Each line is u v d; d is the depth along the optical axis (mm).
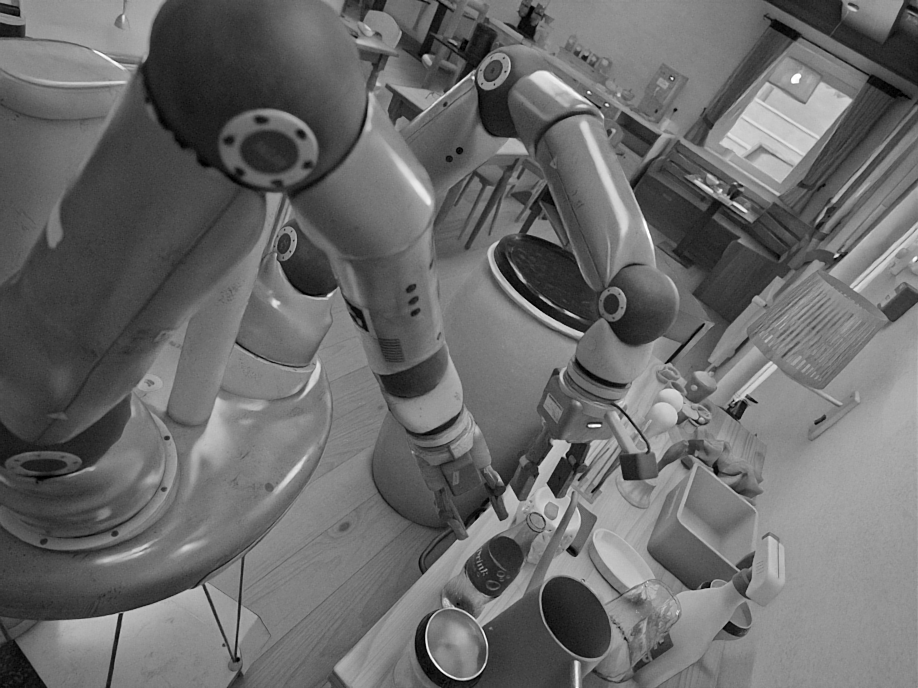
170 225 265
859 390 1315
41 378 340
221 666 1171
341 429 2106
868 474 973
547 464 1073
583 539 943
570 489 1050
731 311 5308
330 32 236
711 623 738
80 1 1811
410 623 713
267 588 1555
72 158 555
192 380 640
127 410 458
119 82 561
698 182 5790
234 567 1555
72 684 1042
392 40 3959
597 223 511
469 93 606
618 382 524
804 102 5135
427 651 583
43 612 525
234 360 737
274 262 735
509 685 643
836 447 1178
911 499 809
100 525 517
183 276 294
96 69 556
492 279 1521
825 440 1259
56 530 501
